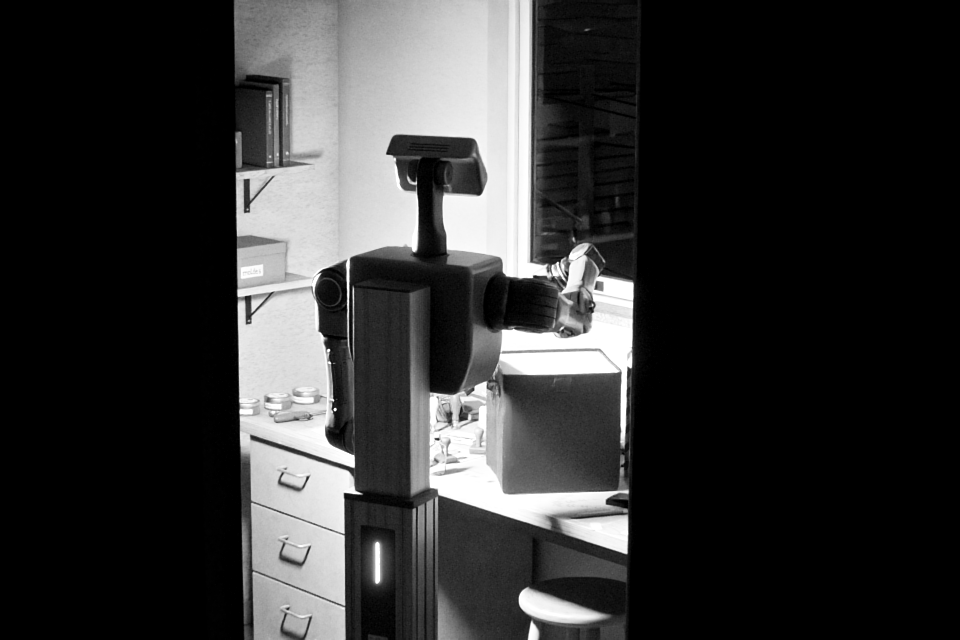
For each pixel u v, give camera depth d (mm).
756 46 1634
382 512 4500
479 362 4531
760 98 1638
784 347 1653
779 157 1632
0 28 2455
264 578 5857
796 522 1667
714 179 1684
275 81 6085
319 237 6457
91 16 2432
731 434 1705
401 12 6159
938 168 1524
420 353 4460
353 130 6388
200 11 2509
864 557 1621
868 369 1595
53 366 2471
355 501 4526
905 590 1595
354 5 6310
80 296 2480
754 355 1677
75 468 2511
